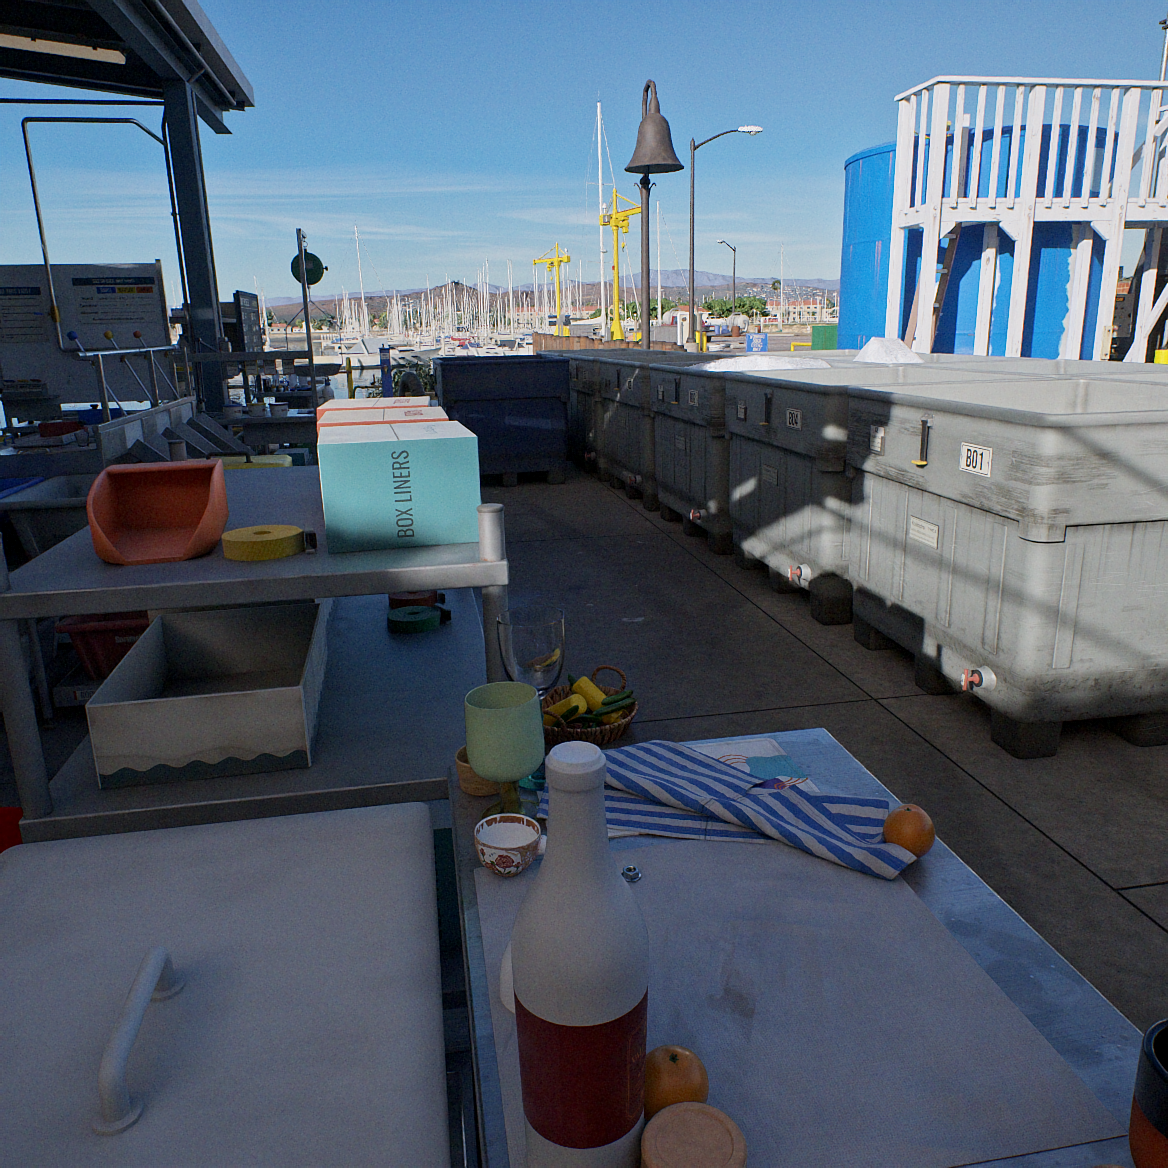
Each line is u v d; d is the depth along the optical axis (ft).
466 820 3.322
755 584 16.568
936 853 3.051
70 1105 2.275
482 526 3.705
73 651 12.353
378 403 5.813
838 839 3.088
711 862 3.025
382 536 3.958
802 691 11.753
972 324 28.099
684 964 2.547
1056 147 25.245
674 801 3.321
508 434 26.663
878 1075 2.159
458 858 3.089
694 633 14.037
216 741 3.928
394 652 5.458
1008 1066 2.176
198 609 5.129
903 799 9.064
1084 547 9.122
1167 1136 1.750
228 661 5.111
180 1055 2.425
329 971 2.730
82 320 17.456
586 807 1.695
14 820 8.343
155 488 4.380
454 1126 3.801
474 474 3.990
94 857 3.335
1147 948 6.863
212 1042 2.467
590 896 1.714
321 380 30.109
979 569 10.052
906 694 11.585
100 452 12.351
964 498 10.111
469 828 3.269
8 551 11.498
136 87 21.928
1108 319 26.786
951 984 2.447
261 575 3.598
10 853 3.369
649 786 3.385
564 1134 1.800
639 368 22.222
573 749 1.743
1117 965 6.692
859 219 30.107
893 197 26.858
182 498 4.424
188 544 3.849
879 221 29.227
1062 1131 2.000
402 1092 2.275
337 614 6.214
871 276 29.845
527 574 17.589
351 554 3.901
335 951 2.817
